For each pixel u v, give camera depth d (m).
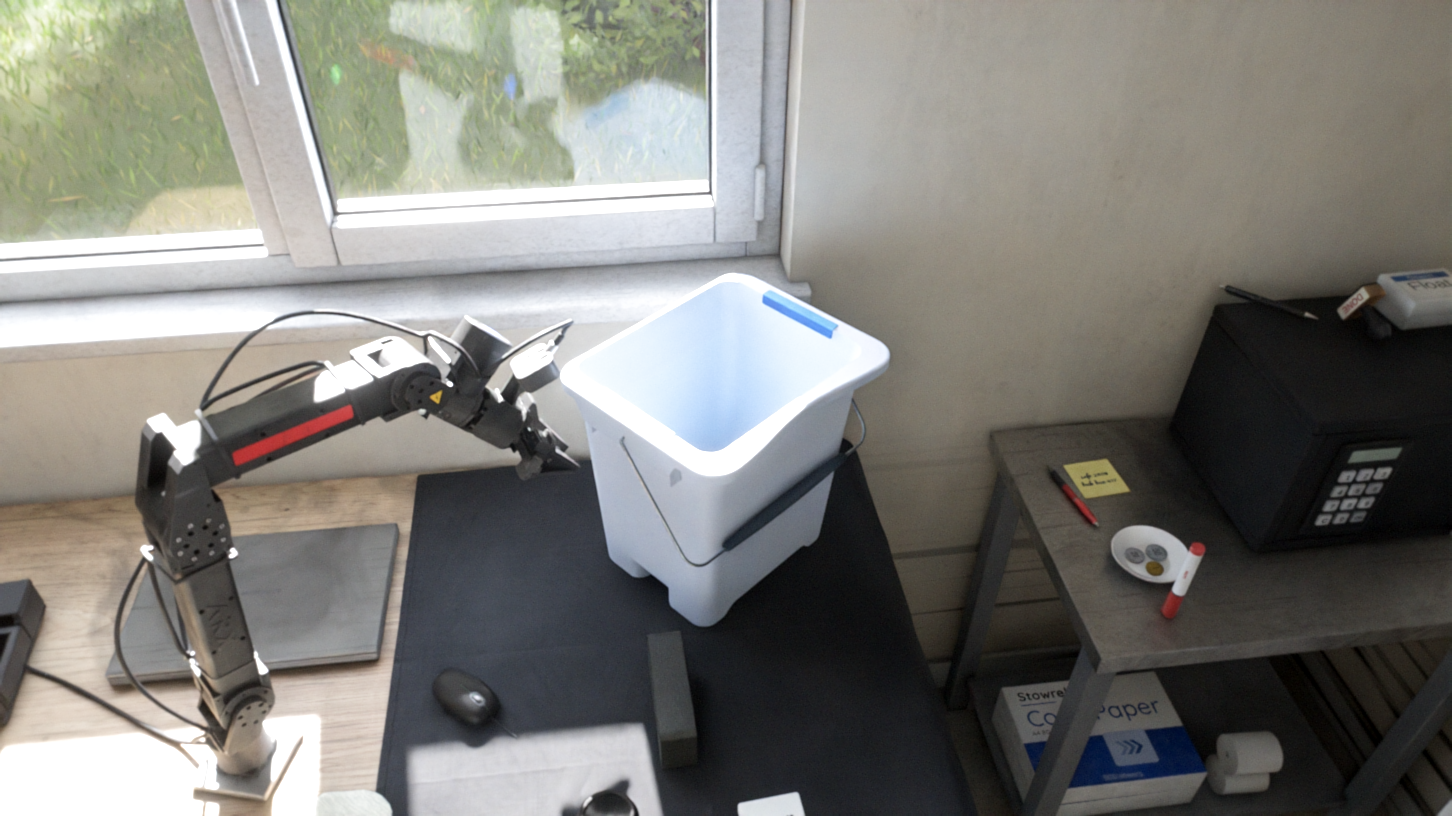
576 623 1.367
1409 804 1.901
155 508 0.970
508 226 1.420
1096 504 1.572
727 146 1.384
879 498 1.788
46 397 1.443
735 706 1.271
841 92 1.299
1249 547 1.506
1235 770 1.784
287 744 1.218
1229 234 1.517
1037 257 1.500
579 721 1.254
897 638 1.345
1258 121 1.400
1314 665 2.139
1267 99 1.380
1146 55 1.318
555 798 1.177
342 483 1.571
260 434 0.988
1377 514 1.476
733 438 1.548
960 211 1.433
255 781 1.181
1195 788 1.812
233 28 1.161
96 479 1.547
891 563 1.467
